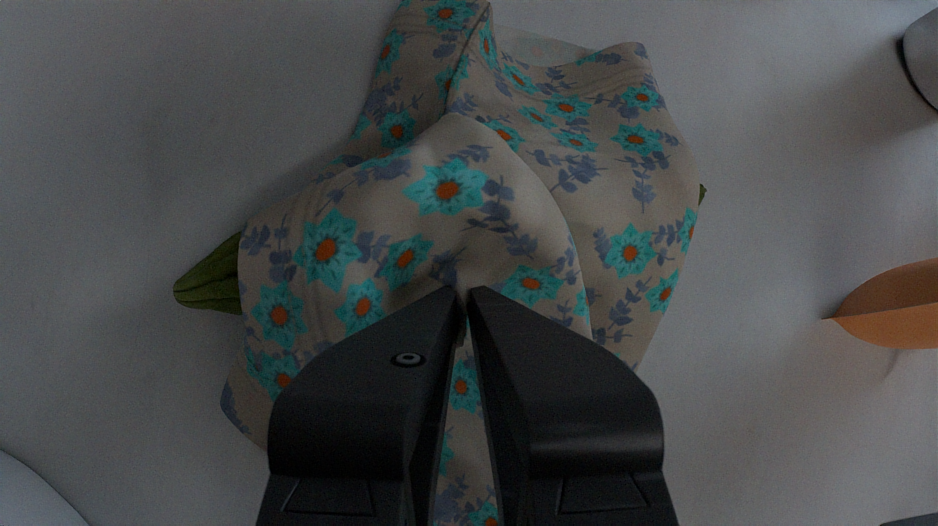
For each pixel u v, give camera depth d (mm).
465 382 165
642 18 226
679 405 197
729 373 203
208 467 168
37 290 166
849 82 244
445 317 112
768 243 216
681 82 223
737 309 208
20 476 145
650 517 64
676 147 177
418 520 98
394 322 107
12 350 161
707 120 222
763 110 228
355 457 69
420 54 174
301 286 129
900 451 212
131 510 160
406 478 72
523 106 184
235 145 188
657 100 191
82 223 174
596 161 165
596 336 174
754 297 211
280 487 68
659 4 229
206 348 175
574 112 193
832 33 249
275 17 199
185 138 185
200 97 189
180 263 178
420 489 101
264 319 134
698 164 217
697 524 190
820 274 219
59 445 158
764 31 238
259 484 170
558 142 171
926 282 168
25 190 171
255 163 188
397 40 181
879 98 247
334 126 195
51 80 180
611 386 76
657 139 179
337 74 199
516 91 190
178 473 165
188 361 173
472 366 161
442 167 130
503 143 141
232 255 155
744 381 204
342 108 197
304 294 130
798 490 200
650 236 164
